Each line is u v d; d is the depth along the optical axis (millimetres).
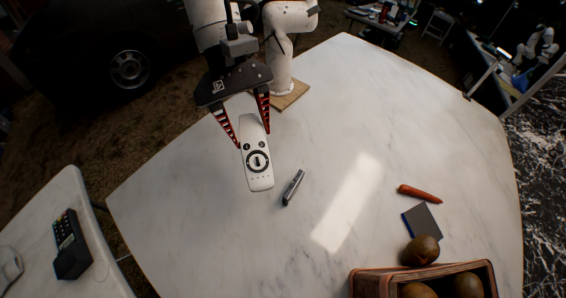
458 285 202
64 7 663
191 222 383
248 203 428
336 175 493
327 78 770
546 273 232
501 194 480
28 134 1186
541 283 230
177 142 512
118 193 392
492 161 575
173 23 1502
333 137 573
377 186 481
